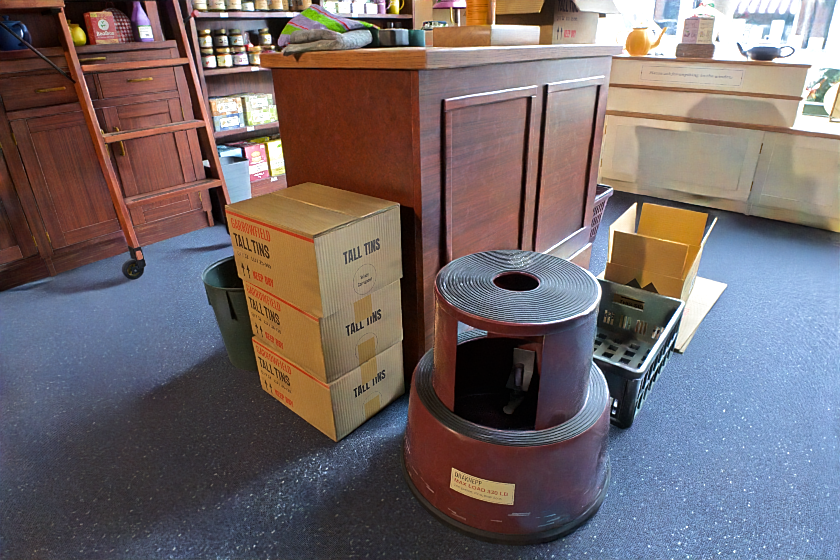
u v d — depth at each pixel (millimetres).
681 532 875
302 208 1019
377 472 1029
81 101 1697
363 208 1008
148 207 2167
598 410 868
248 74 2817
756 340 1426
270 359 1180
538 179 1402
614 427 1128
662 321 1359
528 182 1343
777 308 1590
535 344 1131
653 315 1370
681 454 1045
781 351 1371
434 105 979
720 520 893
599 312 1475
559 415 831
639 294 1374
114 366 1385
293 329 1050
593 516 916
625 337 1442
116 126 1968
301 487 996
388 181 1076
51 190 1859
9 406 1227
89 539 883
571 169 1554
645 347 1393
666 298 1329
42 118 1763
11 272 1850
